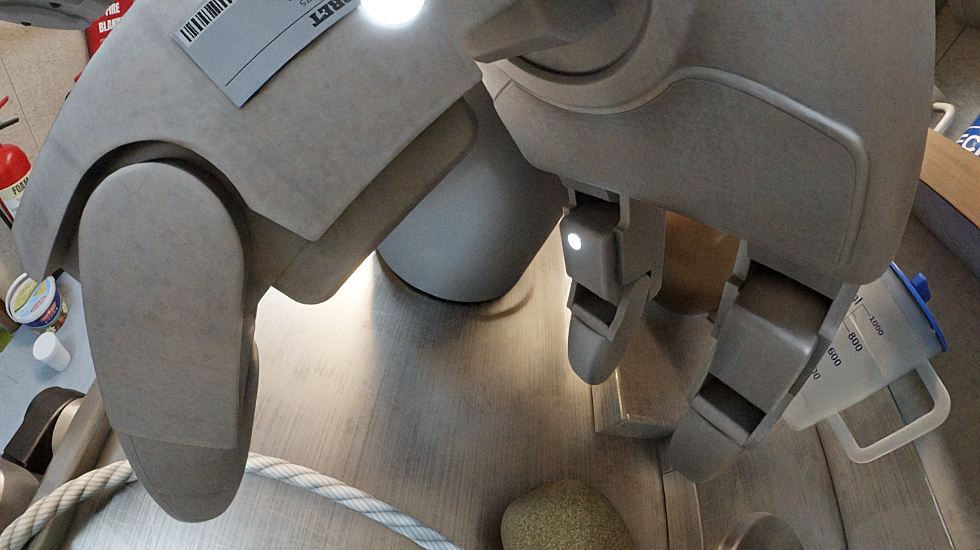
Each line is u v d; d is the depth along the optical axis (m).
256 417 0.098
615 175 0.055
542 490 0.093
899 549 0.086
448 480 0.112
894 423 0.147
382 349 0.139
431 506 0.103
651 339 0.217
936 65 0.120
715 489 0.147
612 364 0.117
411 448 0.115
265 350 0.116
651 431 0.146
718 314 0.064
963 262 0.112
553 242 0.248
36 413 0.109
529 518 0.082
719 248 0.183
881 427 0.160
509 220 0.132
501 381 0.151
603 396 0.154
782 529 0.124
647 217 0.086
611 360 0.115
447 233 0.138
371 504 0.090
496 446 0.129
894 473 0.127
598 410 0.154
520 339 0.173
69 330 0.548
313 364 0.121
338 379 0.122
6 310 0.361
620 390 0.146
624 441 0.152
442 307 0.167
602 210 0.096
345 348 0.132
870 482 0.147
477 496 0.111
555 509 0.081
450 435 0.125
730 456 0.067
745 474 0.162
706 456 0.073
